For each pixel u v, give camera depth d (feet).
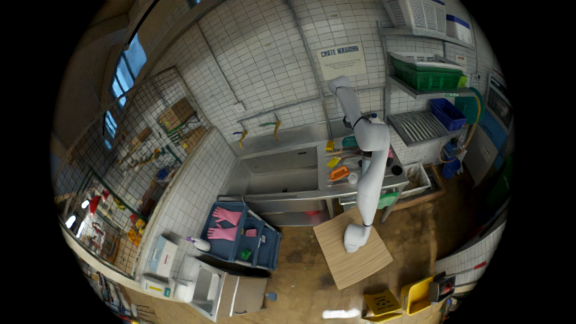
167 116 3.597
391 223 3.872
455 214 2.326
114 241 6.841
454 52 1.184
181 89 3.734
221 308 1.687
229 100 3.922
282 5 2.022
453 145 2.868
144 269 1.290
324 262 3.920
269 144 4.821
